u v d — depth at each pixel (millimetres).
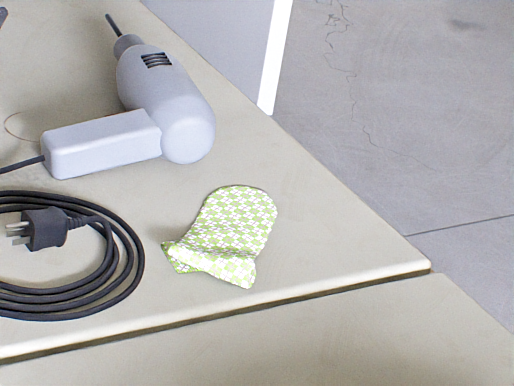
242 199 1354
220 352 1147
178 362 1128
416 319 1229
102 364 1112
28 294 1175
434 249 2792
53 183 1332
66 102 1473
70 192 1323
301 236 1317
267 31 3043
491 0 3977
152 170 1380
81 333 1144
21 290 1173
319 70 3418
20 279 1193
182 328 1168
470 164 3120
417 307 1245
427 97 3379
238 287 1230
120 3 1709
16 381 1079
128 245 1251
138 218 1302
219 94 1541
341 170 3010
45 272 1207
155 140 1359
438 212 2919
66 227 1233
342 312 1221
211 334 1166
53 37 1601
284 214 1346
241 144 1452
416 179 3025
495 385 1164
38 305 1165
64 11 1666
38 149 1382
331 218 1353
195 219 1315
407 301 1251
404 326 1217
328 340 1183
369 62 3500
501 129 3291
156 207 1323
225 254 1243
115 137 1339
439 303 1256
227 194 1357
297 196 1379
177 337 1156
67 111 1457
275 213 1341
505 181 3077
